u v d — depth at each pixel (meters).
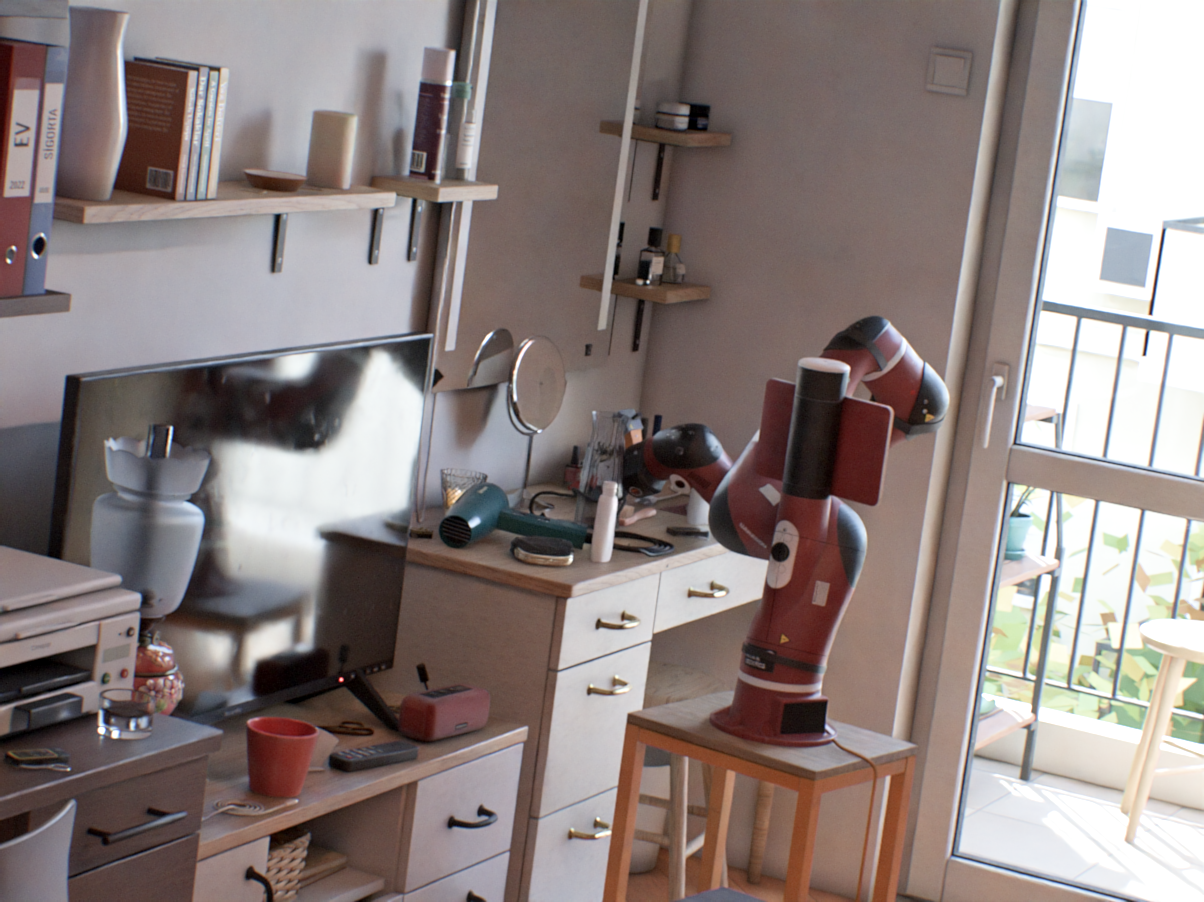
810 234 6.363
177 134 4.688
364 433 5.154
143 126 4.713
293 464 4.979
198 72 4.695
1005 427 6.308
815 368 5.228
